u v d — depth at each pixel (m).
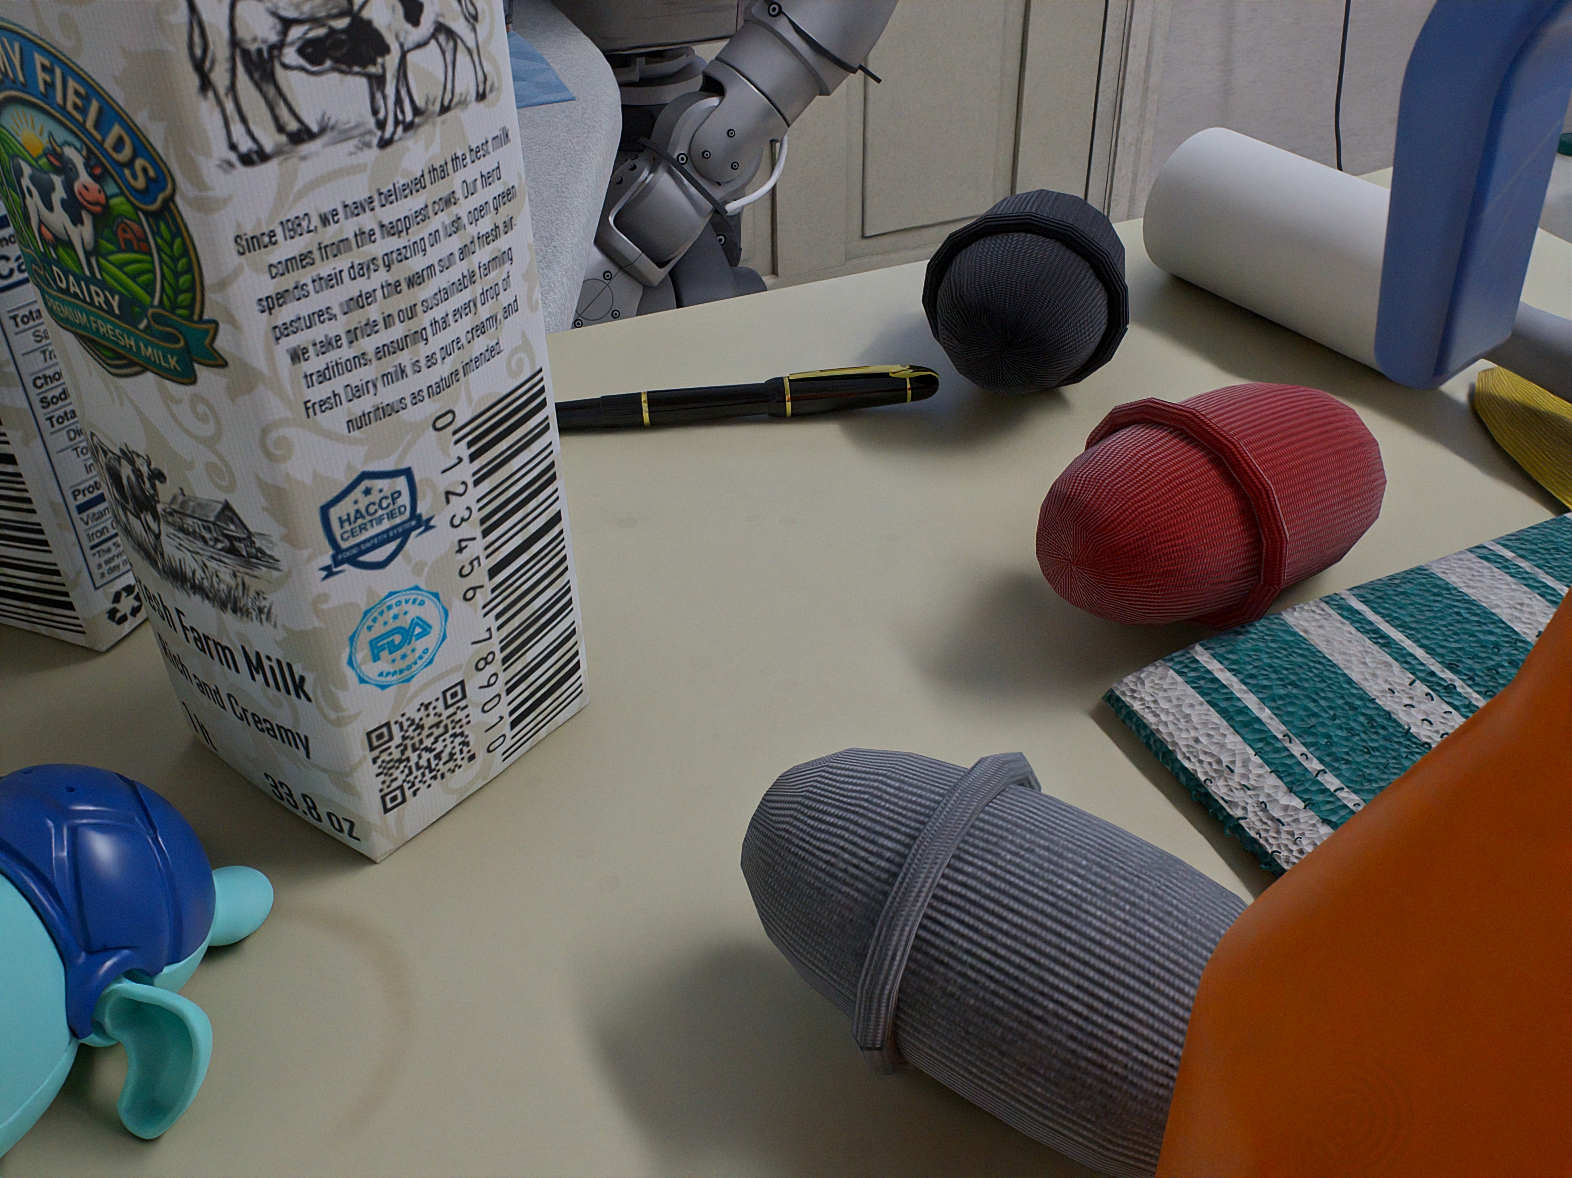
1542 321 0.449
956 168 2.114
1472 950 0.122
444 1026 0.295
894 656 0.384
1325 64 2.251
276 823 0.340
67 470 0.360
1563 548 0.392
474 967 0.307
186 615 0.310
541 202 0.708
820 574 0.412
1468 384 0.490
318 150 0.247
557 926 0.315
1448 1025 0.125
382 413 0.277
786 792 0.280
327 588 0.286
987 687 0.374
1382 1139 0.131
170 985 0.287
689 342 0.520
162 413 0.271
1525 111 0.108
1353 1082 0.133
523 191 0.290
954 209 2.149
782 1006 0.298
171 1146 0.275
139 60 0.226
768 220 2.053
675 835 0.335
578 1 0.976
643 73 1.050
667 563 0.417
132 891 0.278
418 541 0.296
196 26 0.226
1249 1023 0.146
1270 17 2.168
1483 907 0.121
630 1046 0.291
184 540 0.292
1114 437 0.371
